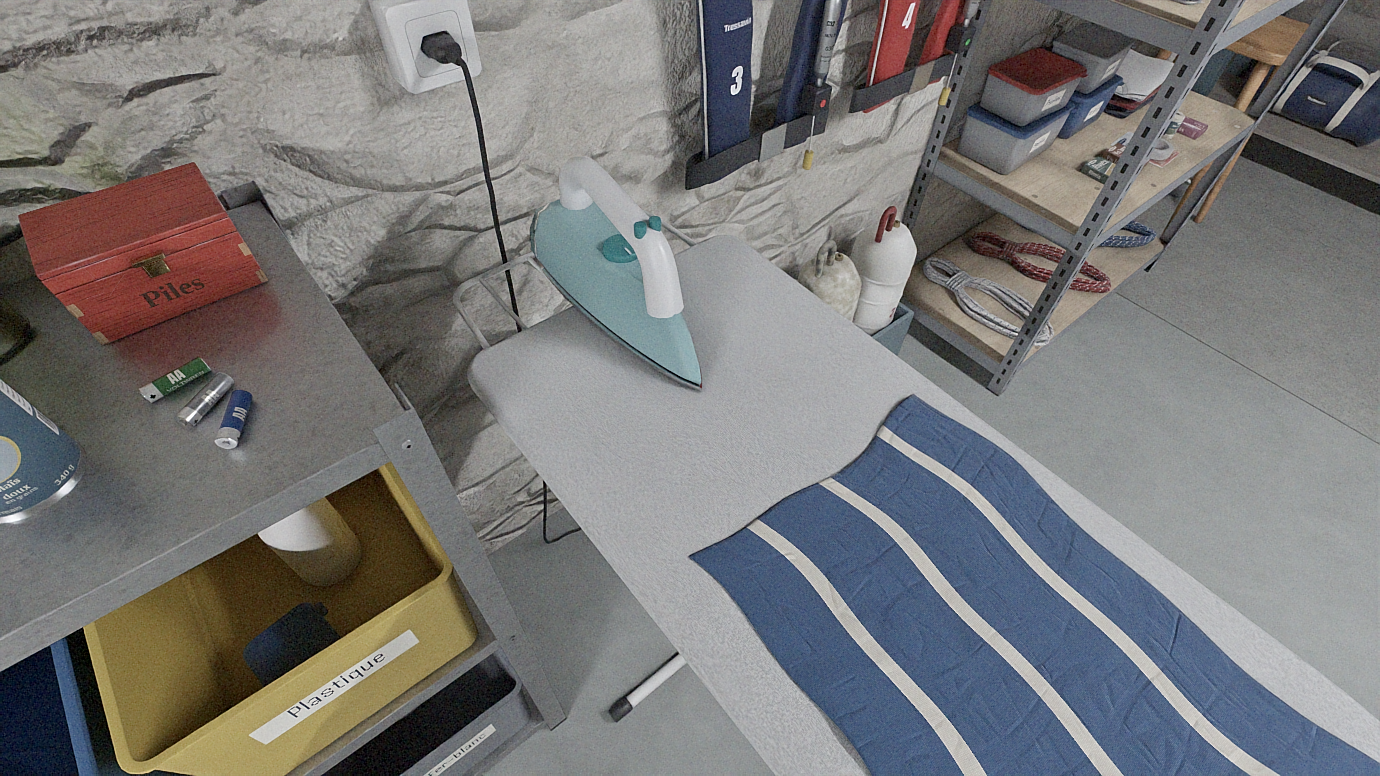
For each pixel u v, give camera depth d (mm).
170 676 736
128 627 718
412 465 563
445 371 1066
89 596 445
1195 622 537
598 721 1284
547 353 701
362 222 823
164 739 655
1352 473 1708
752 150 1098
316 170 750
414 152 810
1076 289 1969
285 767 761
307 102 702
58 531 470
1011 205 1530
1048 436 1754
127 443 519
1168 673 510
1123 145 1638
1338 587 1508
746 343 719
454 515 645
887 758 465
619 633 1392
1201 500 1643
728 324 736
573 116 925
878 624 527
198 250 583
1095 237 1419
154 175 608
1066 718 487
